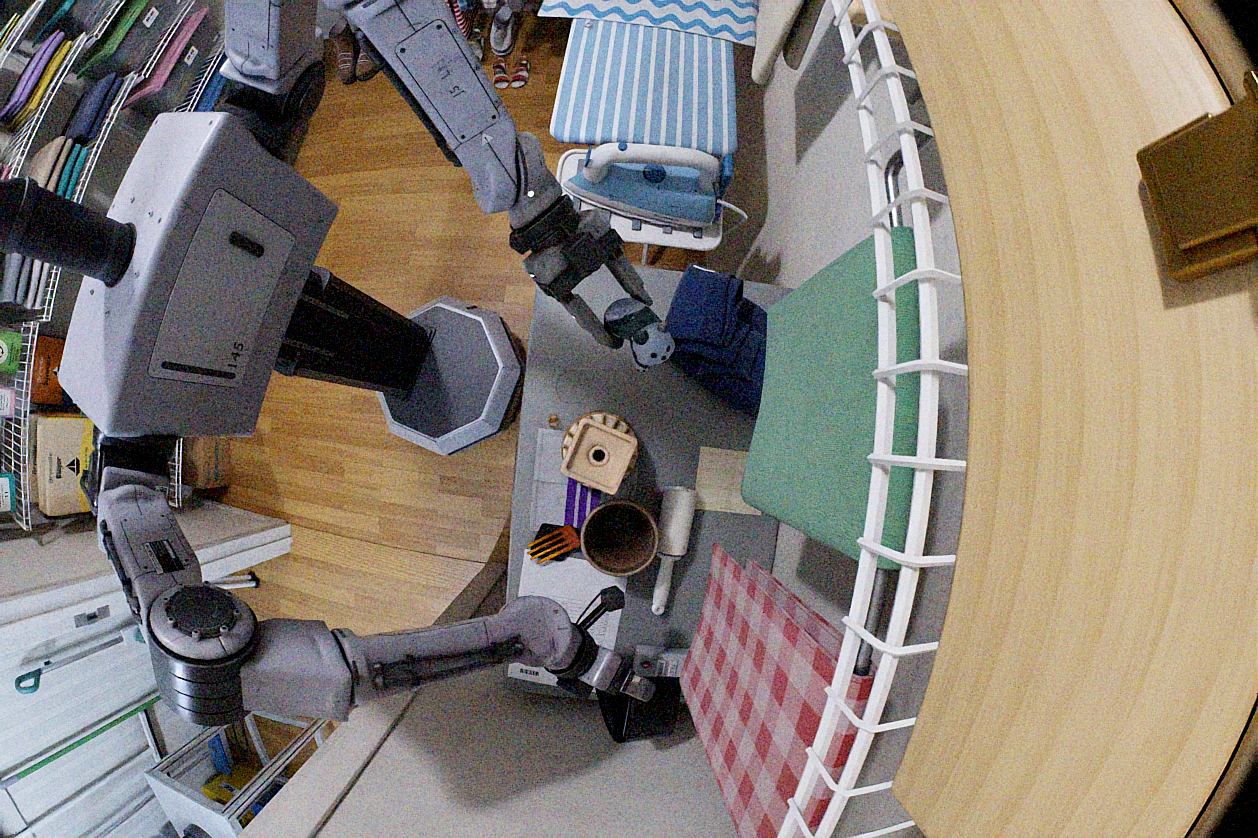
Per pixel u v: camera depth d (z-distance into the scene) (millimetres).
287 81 299
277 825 295
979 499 85
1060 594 55
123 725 877
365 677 278
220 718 198
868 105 122
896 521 211
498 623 402
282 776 1422
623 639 721
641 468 732
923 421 99
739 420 735
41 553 545
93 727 708
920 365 99
